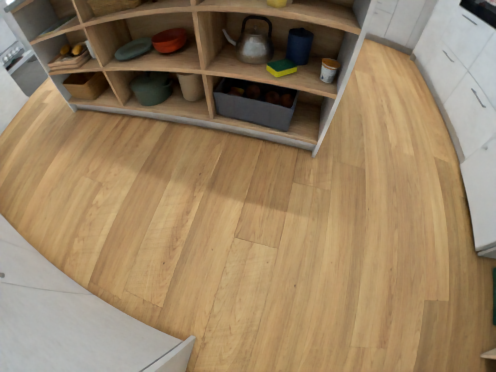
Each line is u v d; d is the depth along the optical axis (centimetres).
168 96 106.3
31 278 37.3
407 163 104.7
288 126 91.4
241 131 107.4
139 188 93.4
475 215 79.7
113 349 31.1
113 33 77.0
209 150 104.6
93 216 85.3
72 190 91.5
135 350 35.7
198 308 69.9
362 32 46.5
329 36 71.8
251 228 85.9
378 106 127.8
